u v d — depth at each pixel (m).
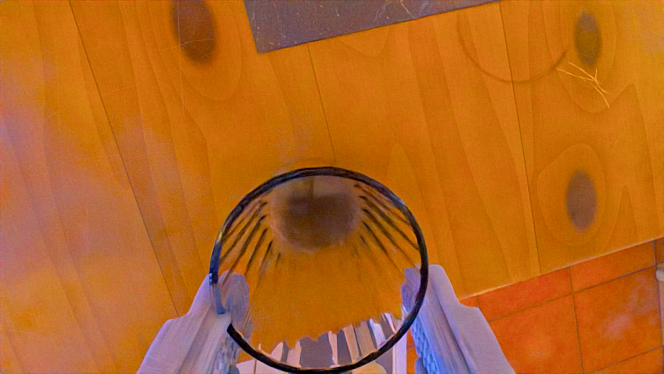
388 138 0.196
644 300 1.143
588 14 0.198
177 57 0.177
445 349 0.084
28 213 0.180
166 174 0.185
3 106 0.171
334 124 0.191
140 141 0.181
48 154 0.177
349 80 0.189
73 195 0.181
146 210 0.187
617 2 0.199
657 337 1.174
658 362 1.192
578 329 1.130
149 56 0.176
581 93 0.205
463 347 0.083
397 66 0.190
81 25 0.170
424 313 0.097
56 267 0.186
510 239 0.214
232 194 0.191
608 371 1.172
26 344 0.190
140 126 0.180
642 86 0.208
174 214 0.189
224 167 0.188
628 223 0.222
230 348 0.105
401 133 0.196
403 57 0.190
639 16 0.201
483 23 0.192
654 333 1.170
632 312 1.145
